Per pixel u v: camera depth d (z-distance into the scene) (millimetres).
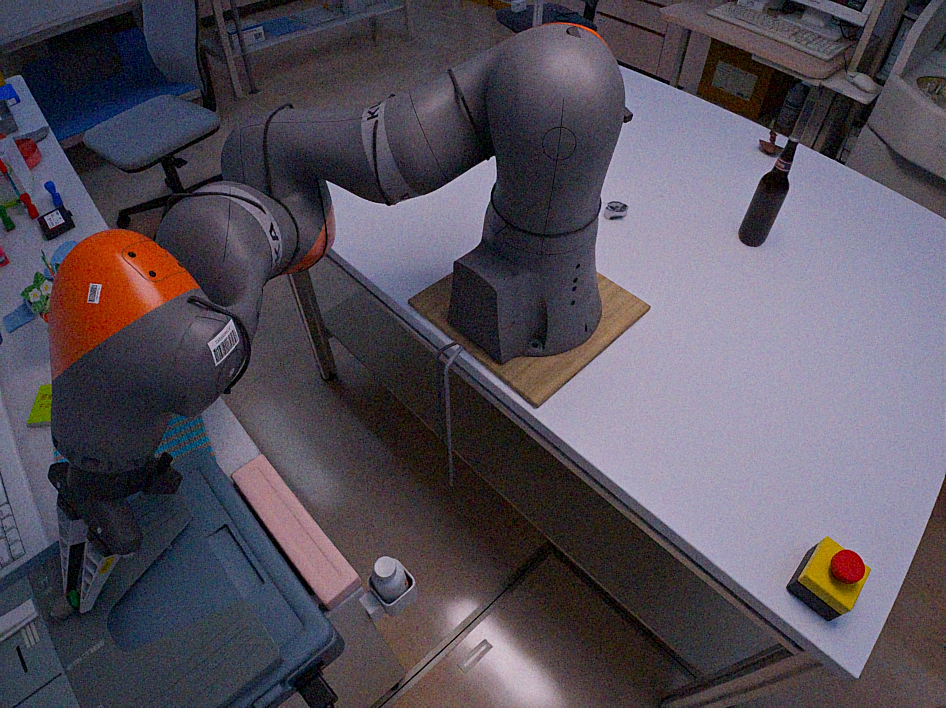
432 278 981
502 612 1284
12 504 651
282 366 1750
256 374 1725
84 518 457
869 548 668
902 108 1297
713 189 1211
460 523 1431
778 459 759
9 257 1011
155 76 2735
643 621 1060
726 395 832
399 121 651
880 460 758
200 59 1829
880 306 980
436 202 1133
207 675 466
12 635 469
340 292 1980
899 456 763
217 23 2669
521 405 810
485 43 3633
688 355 883
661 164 1270
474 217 1103
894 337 928
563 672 1196
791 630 611
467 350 867
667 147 1326
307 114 693
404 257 1016
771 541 678
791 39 1590
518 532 1420
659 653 1225
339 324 1560
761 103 1998
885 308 977
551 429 784
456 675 1186
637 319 922
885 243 1116
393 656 968
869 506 709
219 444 754
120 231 420
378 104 676
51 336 395
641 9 3116
